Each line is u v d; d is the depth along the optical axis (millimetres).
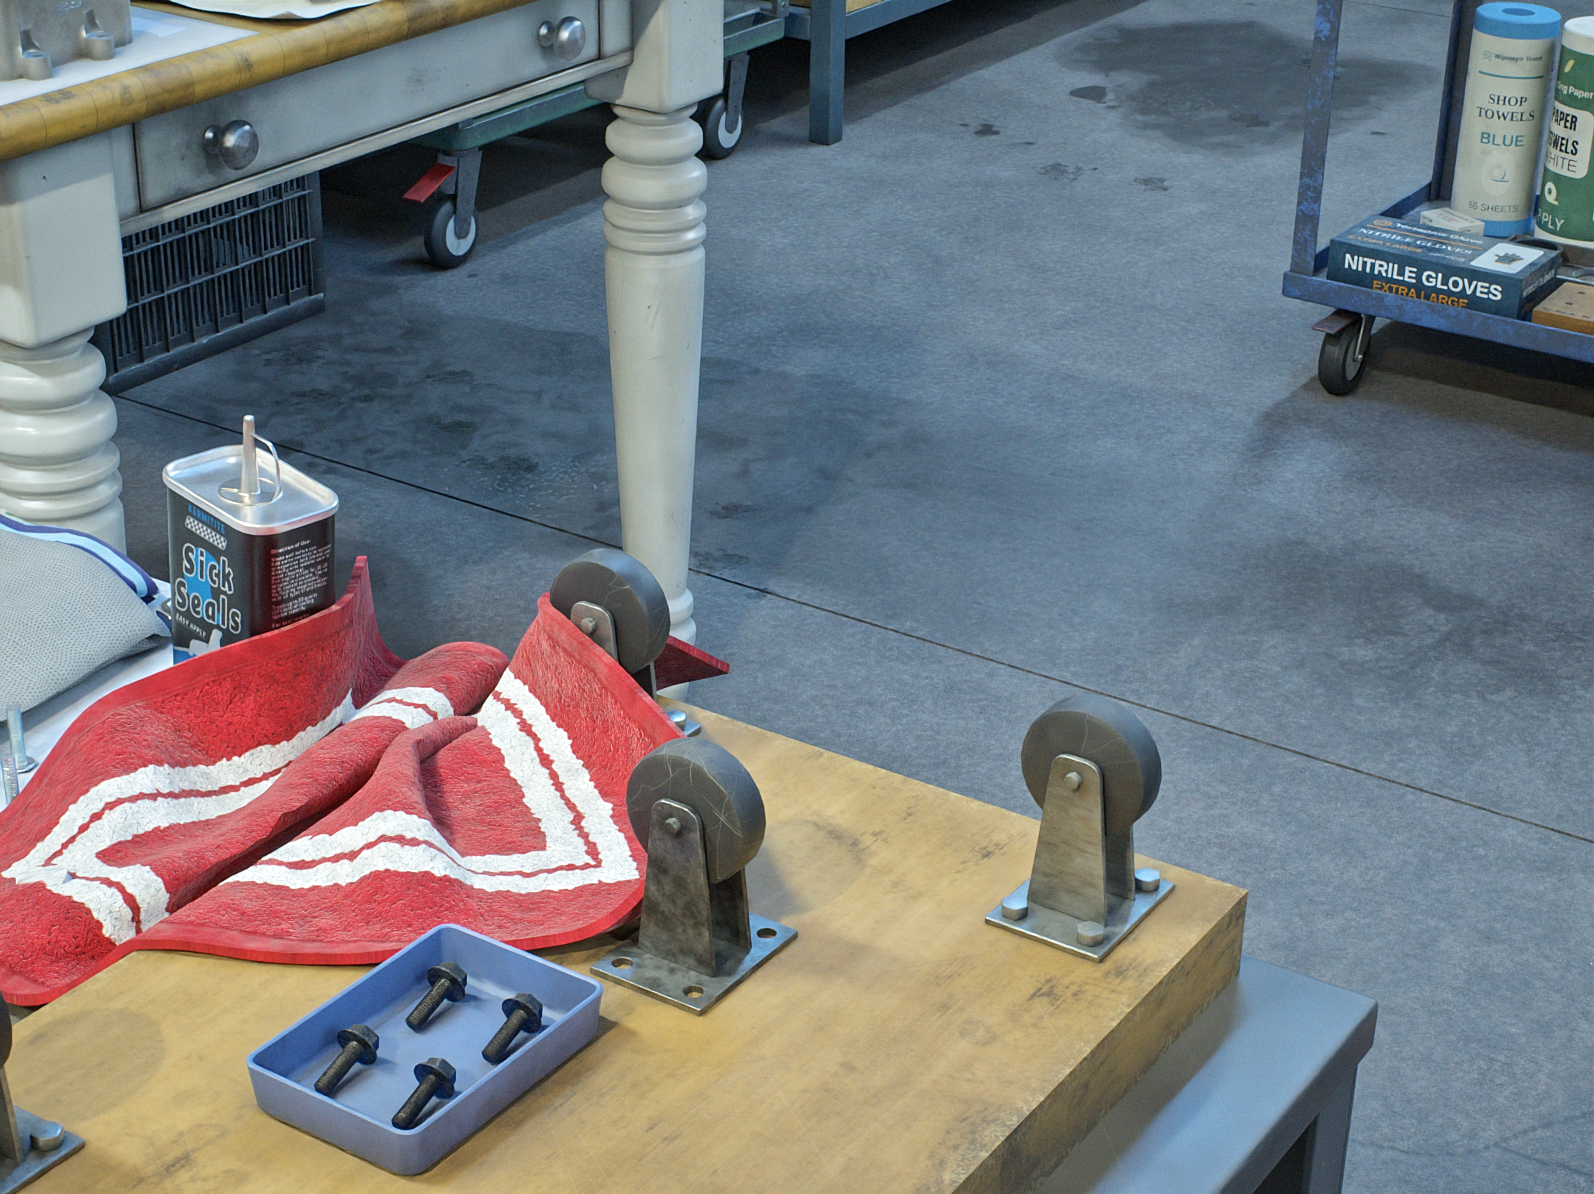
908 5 4373
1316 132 3209
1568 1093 2062
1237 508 3040
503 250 3791
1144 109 4509
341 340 3459
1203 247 3865
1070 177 4156
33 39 1713
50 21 1723
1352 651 2725
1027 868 1005
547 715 1072
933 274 3736
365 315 3544
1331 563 2913
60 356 1789
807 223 3927
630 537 2480
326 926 952
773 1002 924
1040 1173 892
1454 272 3193
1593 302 3183
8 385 1778
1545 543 2971
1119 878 980
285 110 1931
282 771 1120
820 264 3765
